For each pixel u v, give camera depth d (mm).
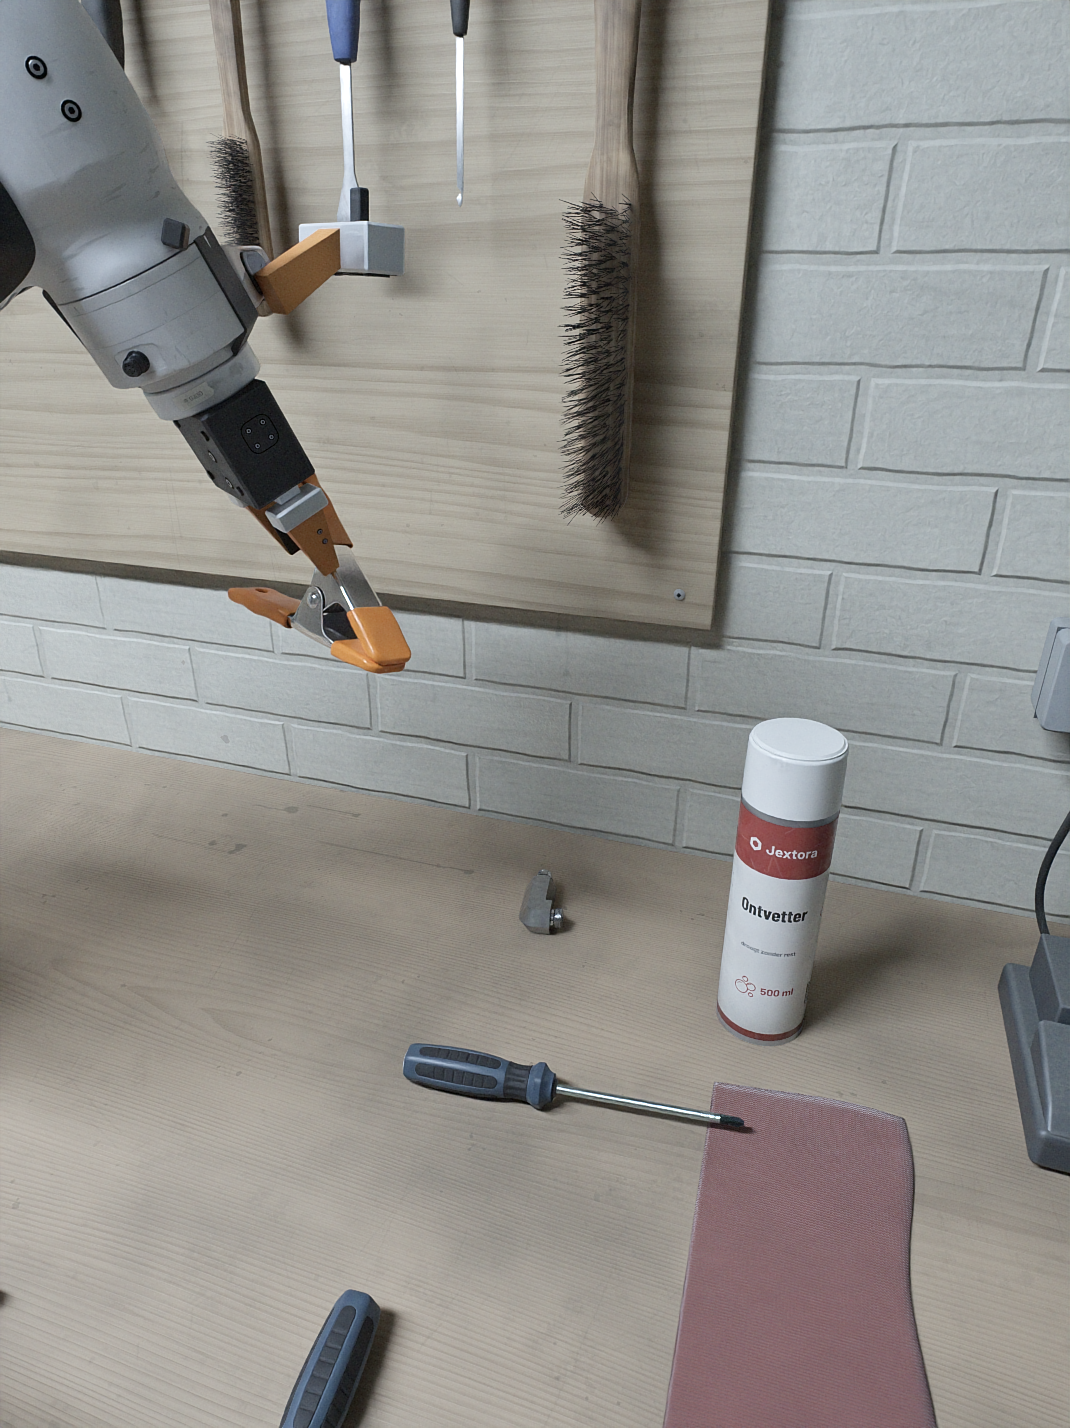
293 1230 532
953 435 669
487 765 926
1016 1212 544
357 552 849
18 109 384
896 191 619
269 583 920
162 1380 459
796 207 642
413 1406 449
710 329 674
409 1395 453
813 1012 694
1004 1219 540
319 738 983
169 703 1033
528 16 629
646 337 690
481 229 696
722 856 881
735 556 757
